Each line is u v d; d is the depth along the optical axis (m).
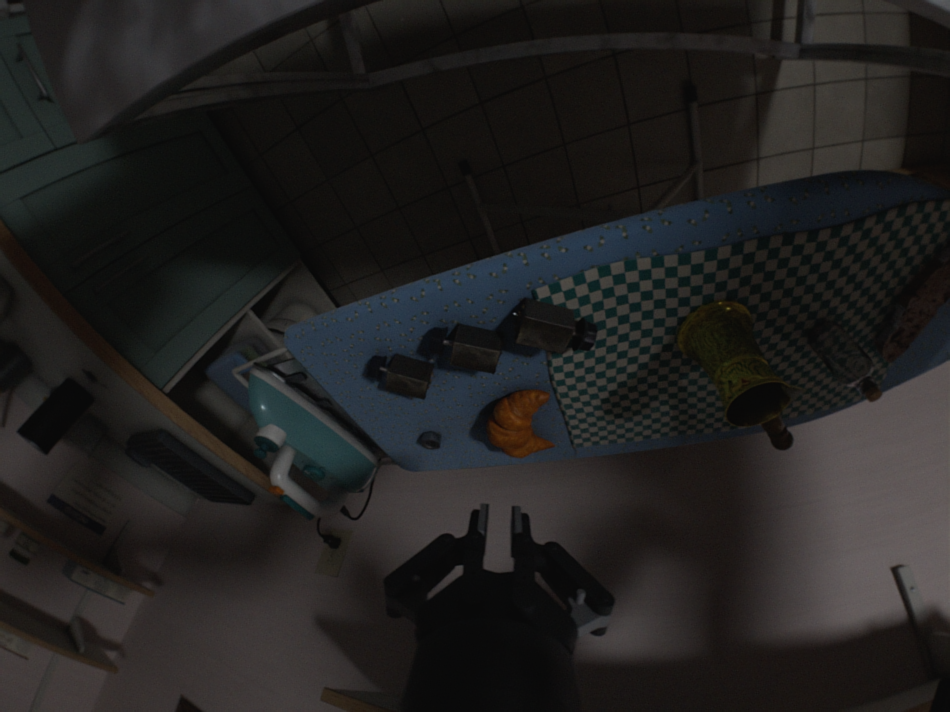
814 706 0.261
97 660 0.573
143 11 0.155
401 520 0.788
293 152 1.056
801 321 0.295
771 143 0.799
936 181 0.579
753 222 0.244
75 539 0.749
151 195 0.724
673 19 0.651
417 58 0.826
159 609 0.823
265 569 0.818
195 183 0.852
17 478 0.634
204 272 0.863
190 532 1.058
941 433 0.384
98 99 0.202
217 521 1.047
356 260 1.340
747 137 0.809
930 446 0.386
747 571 0.438
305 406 0.519
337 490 0.576
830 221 0.224
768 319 0.303
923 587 0.270
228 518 1.037
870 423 0.481
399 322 0.384
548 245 0.303
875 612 0.296
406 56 0.824
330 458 0.537
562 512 0.653
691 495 0.569
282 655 0.615
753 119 0.770
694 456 0.620
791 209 0.228
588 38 0.647
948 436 0.372
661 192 0.985
